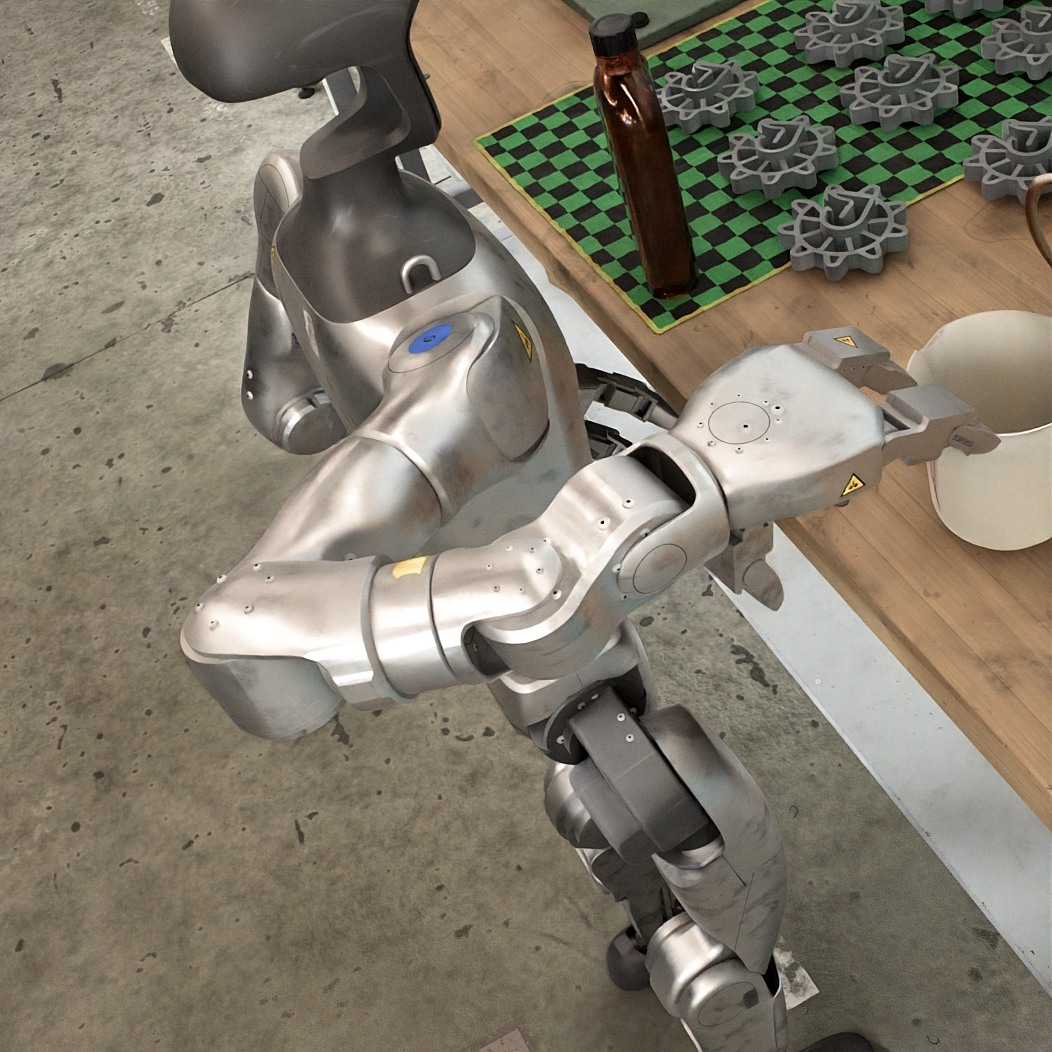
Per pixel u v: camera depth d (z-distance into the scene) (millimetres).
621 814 1049
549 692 1061
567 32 1455
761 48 1330
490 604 595
